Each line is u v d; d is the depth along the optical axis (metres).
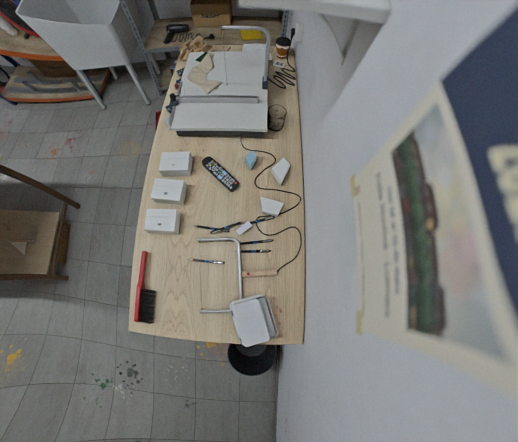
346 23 0.468
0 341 1.403
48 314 1.463
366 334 0.373
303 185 1.007
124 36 1.377
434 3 0.222
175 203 0.927
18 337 1.411
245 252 0.896
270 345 1.381
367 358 0.353
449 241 0.208
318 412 0.548
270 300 0.855
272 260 0.898
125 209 1.735
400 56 0.283
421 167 0.261
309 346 0.740
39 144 1.895
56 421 1.281
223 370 1.433
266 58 0.864
